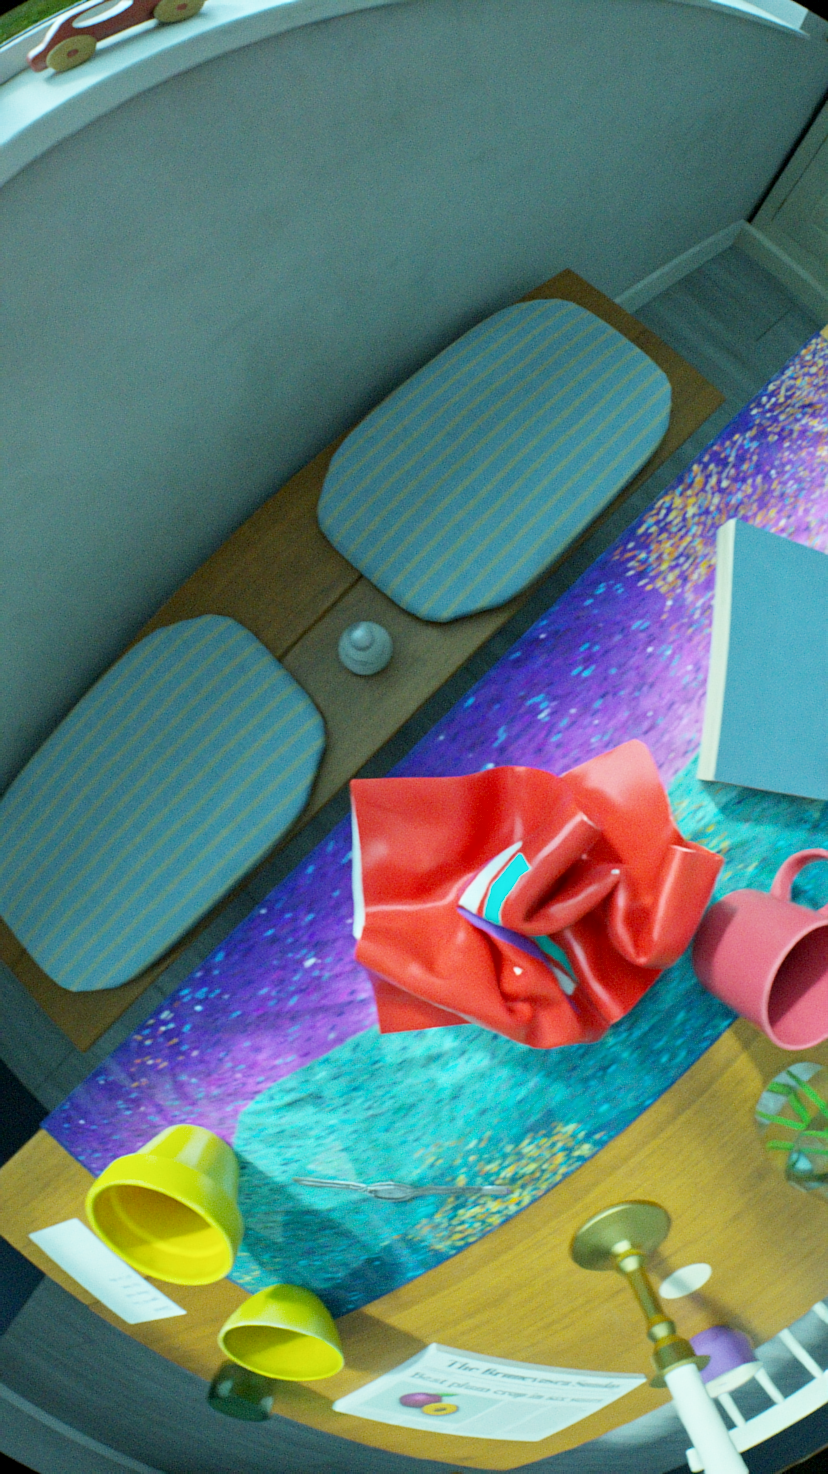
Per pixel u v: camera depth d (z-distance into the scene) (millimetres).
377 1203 355
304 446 710
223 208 306
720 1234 354
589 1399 332
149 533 596
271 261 393
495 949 347
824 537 374
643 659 370
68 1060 1091
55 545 480
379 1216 355
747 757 346
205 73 179
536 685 369
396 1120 358
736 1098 360
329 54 210
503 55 272
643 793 340
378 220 428
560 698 369
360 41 207
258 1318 287
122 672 647
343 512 655
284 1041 360
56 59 113
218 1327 349
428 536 649
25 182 175
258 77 205
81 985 636
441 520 649
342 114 279
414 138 345
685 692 369
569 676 369
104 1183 260
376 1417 331
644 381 660
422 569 651
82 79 131
